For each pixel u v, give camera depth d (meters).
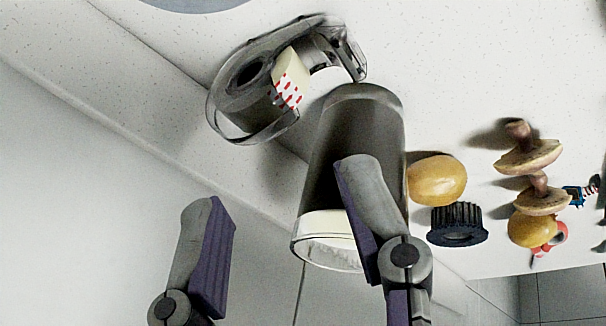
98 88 0.193
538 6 0.147
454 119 0.238
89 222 0.180
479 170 0.286
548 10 0.147
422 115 0.242
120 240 0.191
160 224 0.214
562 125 0.215
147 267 0.199
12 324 0.132
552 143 0.199
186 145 0.233
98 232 0.182
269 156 0.292
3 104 0.155
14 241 0.145
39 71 0.165
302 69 0.179
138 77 0.216
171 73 0.237
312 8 0.183
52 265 0.157
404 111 0.242
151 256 0.204
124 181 0.203
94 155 0.192
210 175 0.242
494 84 0.201
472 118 0.232
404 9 0.172
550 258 0.443
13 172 0.153
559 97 0.194
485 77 0.198
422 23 0.177
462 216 0.330
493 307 0.771
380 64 0.209
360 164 0.093
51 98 0.178
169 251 0.214
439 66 0.200
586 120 0.204
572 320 0.911
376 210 0.079
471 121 0.235
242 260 0.256
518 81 0.193
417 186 0.261
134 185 0.208
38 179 0.163
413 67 0.205
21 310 0.138
